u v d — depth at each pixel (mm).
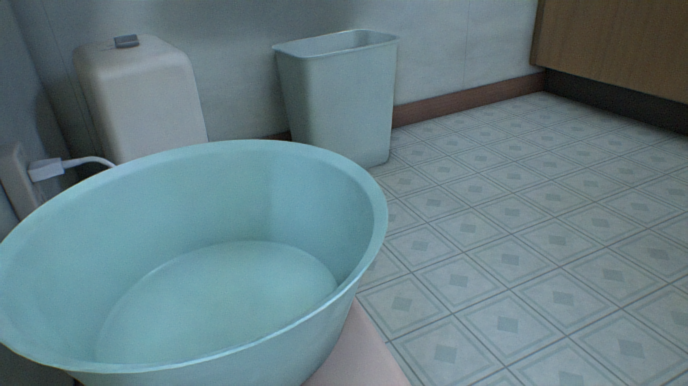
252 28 947
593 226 777
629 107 1154
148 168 397
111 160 666
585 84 1247
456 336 592
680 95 974
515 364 550
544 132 1122
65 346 290
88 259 355
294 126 963
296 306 356
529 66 1326
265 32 962
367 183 339
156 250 406
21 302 275
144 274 397
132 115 622
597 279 666
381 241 270
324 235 391
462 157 1035
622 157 984
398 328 611
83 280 345
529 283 668
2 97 549
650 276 664
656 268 678
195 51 919
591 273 678
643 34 1009
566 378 529
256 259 411
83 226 356
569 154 1012
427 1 1093
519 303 635
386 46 890
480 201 870
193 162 412
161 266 408
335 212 377
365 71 892
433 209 857
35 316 280
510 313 620
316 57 822
